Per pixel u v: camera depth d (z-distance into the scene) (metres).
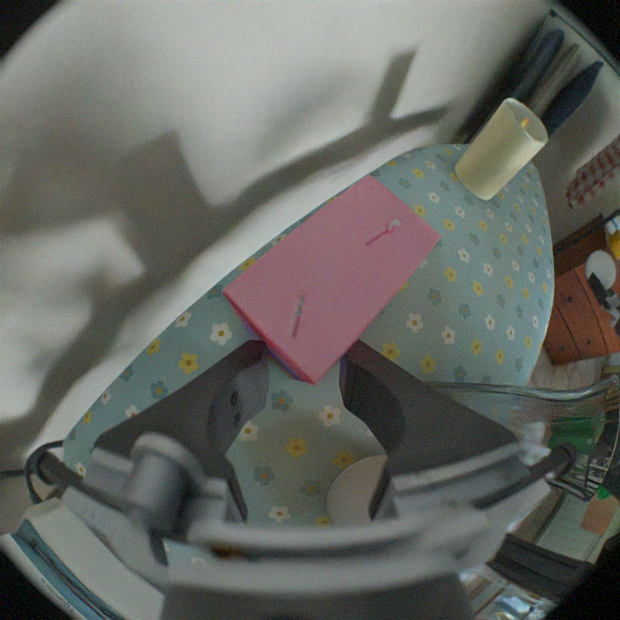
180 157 0.192
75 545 0.086
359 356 0.104
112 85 0.083
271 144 0.271
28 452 0.203
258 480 0.202
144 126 0.135
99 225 0.170
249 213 0.368
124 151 0.138
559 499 0.921
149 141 0.151
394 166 0.332
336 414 0.229
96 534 0.140
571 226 0.931
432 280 0.281
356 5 0.121
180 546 0.161
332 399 0.232
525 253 0.326
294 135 0.285
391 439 0.077
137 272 0.264
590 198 0.486
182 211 0.254
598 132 0.383
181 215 0.258
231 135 0.215
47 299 0.158
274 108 0.220
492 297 0.288
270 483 0.202
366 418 0.096
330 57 0.189
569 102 0.306
